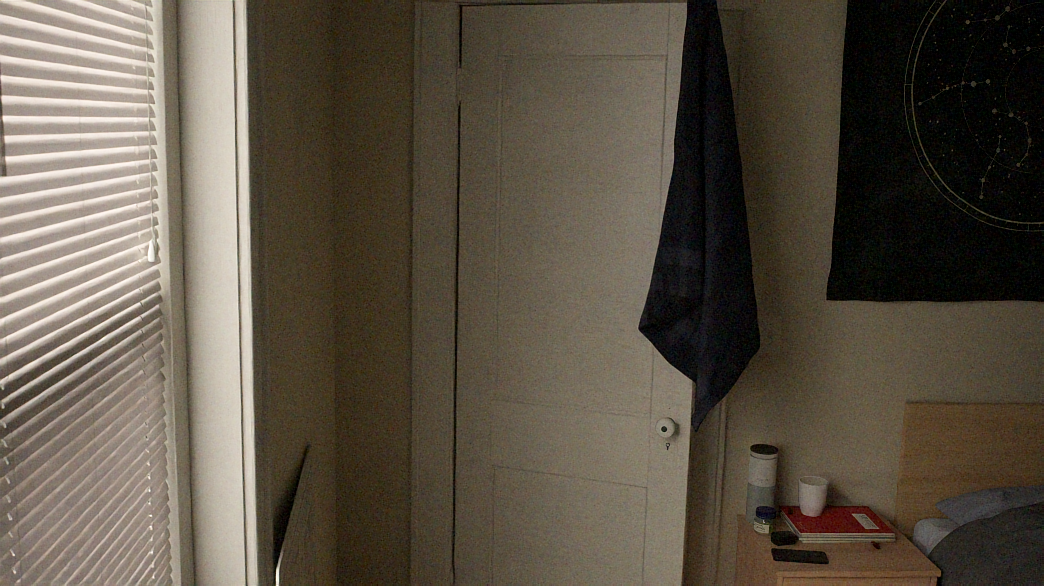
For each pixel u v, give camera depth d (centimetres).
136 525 151.8
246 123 168.4
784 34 296.3
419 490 312.4
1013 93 299.8
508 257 298.9
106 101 136.2
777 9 295.1
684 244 270.7
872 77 297.2
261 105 176.3
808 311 310.5
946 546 286.3
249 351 174.7
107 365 138.2
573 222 290.5
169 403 166.7
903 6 294.0
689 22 268.8
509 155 294.1
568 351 296.8
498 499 311.7
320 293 273.4
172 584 171.9
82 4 128.2
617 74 279.9
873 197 302.4
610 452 295.6
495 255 299.3
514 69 289.8
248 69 167.4
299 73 232.8
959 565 276.6
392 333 305.9
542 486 306.0
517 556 312.4
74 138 126.3
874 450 318.9
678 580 294.2
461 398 309.5
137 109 148.5
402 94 294.4
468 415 309.5
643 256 284.9
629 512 297.7
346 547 316.5
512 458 306.6
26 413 112.7
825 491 305.5
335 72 292.5
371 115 295.0
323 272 278.7
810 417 316.2
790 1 294.8
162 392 164.1
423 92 292.7
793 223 305.8
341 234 300.3
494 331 303.1
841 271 306.7
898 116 298.9
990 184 304.0
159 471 163.4
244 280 172.6
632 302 288.0
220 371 174.2
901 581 280.2
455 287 304.5
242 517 178.7
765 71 297.9
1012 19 296.0
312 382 260.9
